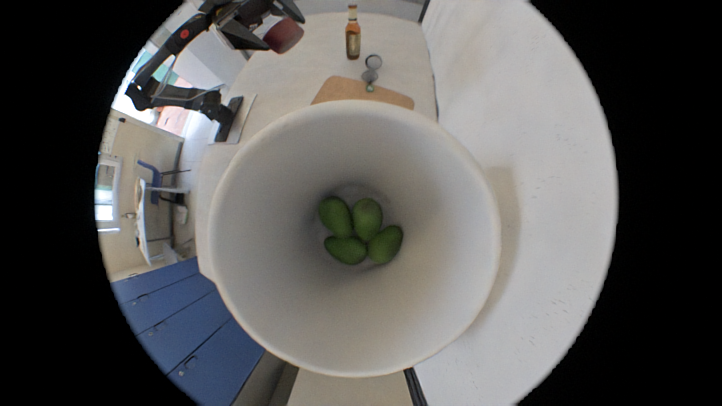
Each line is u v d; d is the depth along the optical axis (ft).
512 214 0.428
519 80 0.272
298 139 0.387
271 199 0.571
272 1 0.206
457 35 0.618
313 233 1.202
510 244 0.404
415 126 0.327
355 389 1.112
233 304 0.326
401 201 0.974
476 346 0.316
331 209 0.994
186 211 3.528
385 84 1.281
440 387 0.288
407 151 0.445
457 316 0.360
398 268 0.950
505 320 0.267
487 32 0.287
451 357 0.413
